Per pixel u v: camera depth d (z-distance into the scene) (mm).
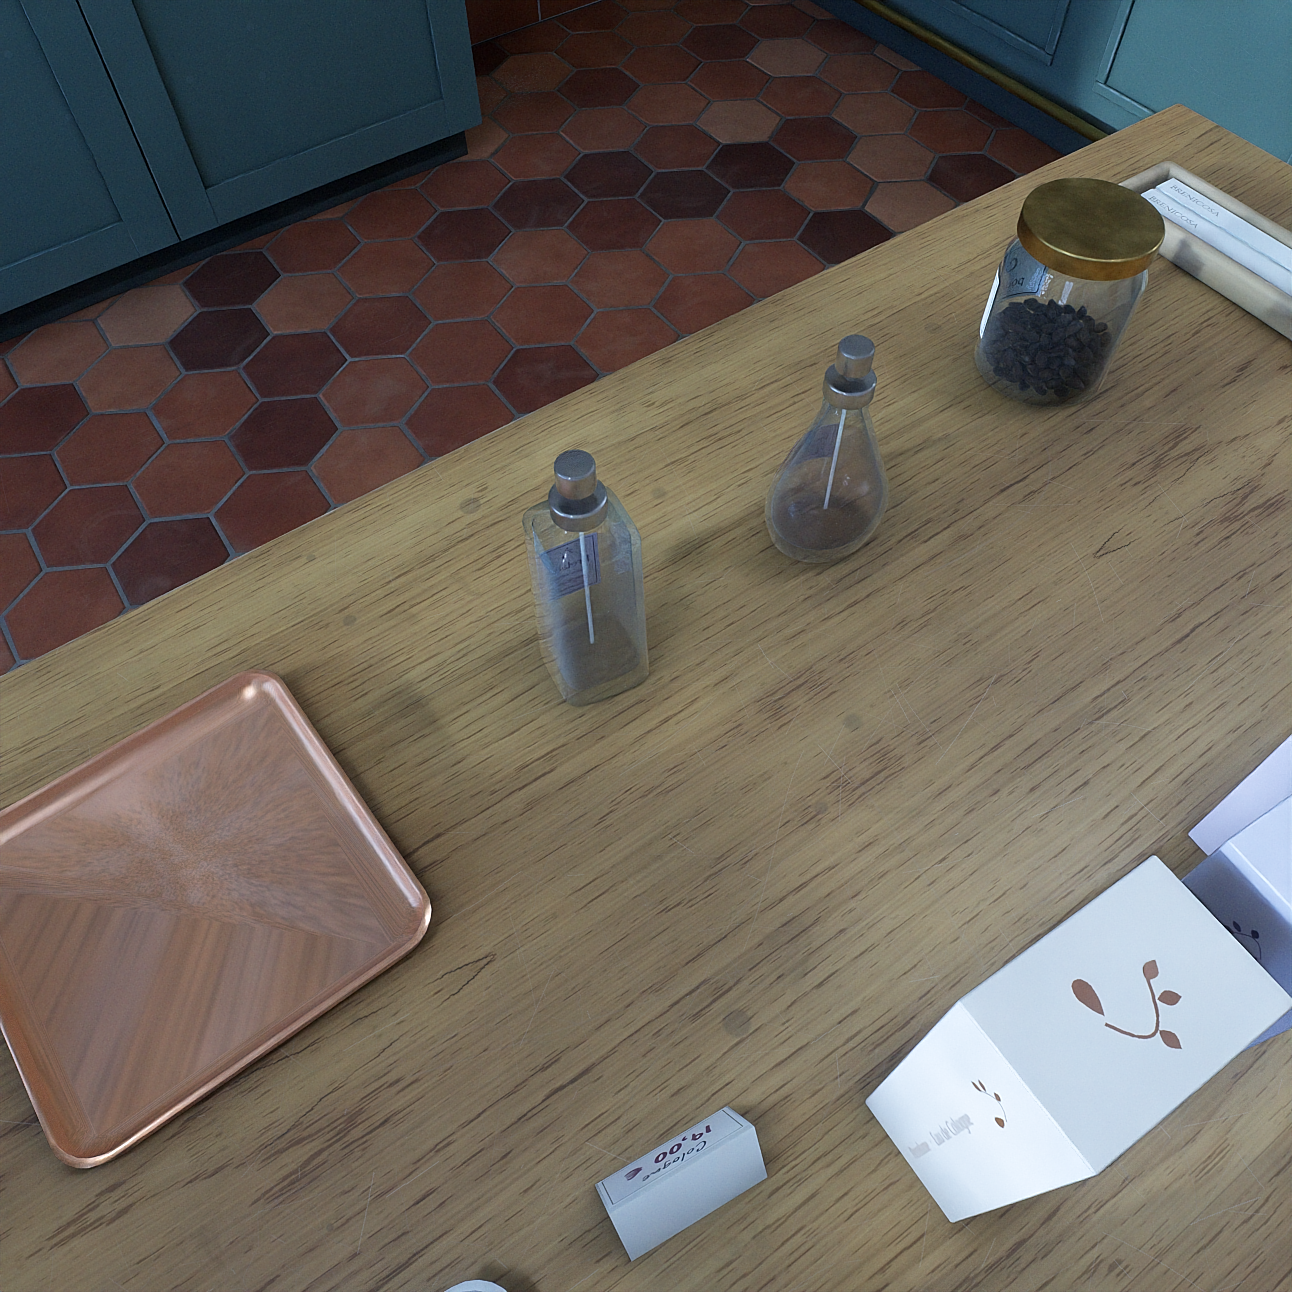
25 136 1513
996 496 507
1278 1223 334
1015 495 508
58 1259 336
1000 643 461
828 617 470
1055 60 1859
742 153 2023
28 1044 367
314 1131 357
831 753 433
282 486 1568
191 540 1514
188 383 1698
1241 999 244
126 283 1823
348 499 1551
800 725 440
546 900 401
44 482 1585
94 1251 337
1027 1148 250
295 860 407
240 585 487
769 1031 372
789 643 463
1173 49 1668
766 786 425
